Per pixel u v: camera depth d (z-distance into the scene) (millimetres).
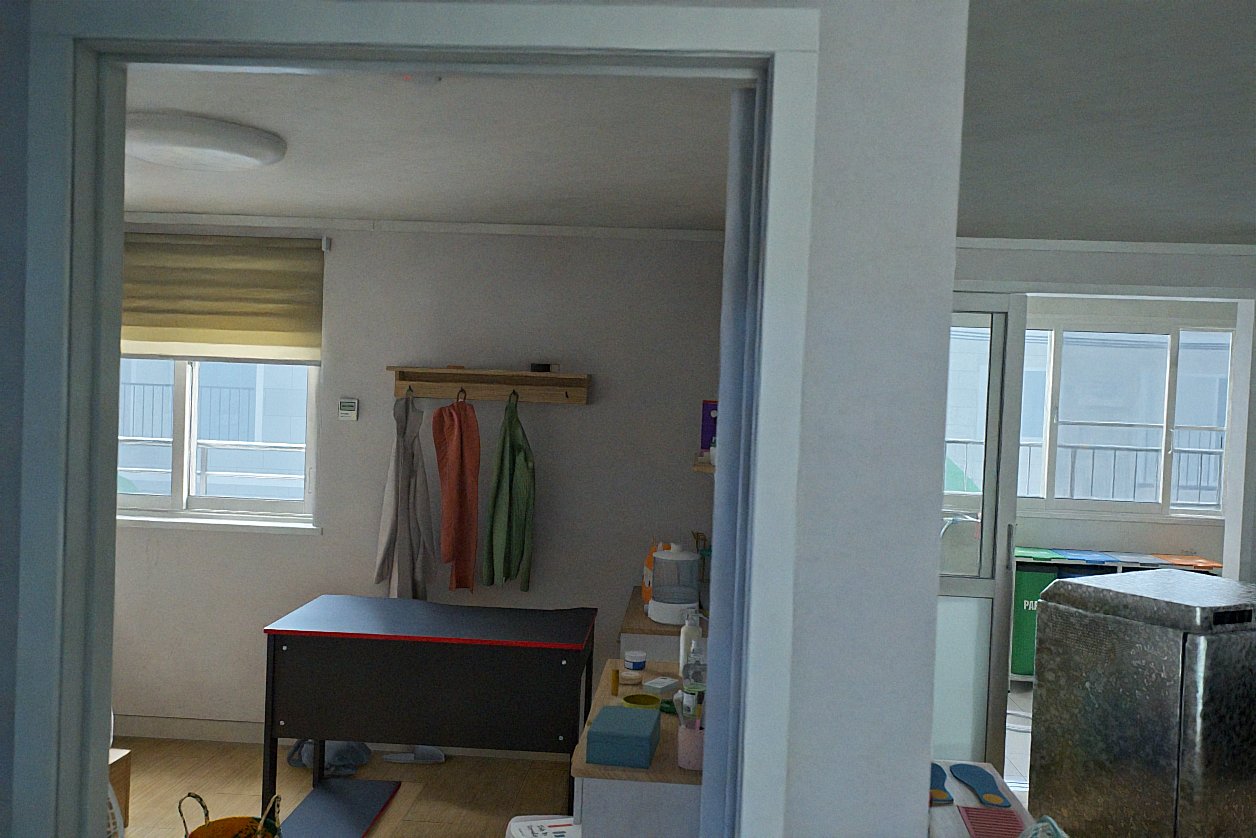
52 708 1417
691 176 3370
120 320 1527
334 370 4624
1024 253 4418
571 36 1347
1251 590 3930
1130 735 3734
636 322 4532
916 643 1351
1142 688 3699
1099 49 2026
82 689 1473
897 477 1347
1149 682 3679
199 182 3849
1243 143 2704
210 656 4696
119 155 1508
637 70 1402
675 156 3089
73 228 1409
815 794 1365
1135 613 3739
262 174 3639
